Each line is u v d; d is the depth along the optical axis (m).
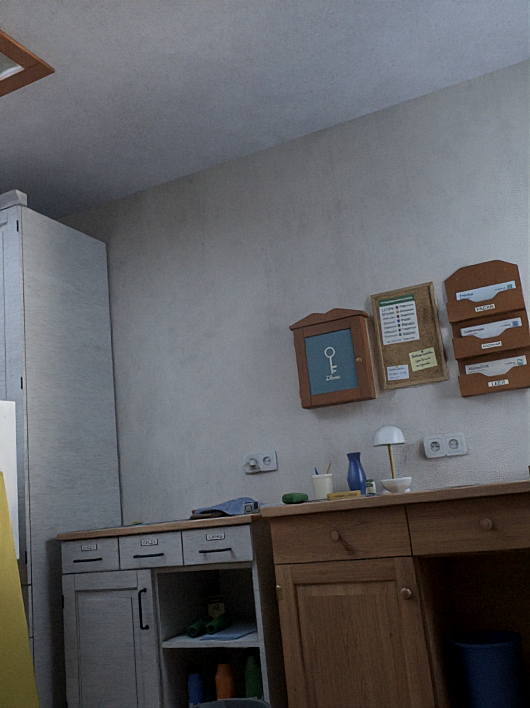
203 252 3.280
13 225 2.993
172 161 3.244
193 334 3.234
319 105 2.910
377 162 2.958
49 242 3.141
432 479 2.656
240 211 3.224
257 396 3.039
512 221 2.672
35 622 2.657
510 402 2.575
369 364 2.794
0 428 2.490
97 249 3.458
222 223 3.258
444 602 2.396
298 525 2.356
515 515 2.063
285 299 3.051
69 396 3.070
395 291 2.822
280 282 3.075
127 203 3.530
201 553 2.479
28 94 2.633
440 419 2.677
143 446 3.261
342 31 2.462
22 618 1.912
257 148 3.207
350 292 2.921
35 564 2.711
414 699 2.108
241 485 3.007
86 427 3.134
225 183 3.285
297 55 2.569
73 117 2.812
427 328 2.746
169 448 3.196
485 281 2.673
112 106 2.765
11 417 2.541
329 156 3.064
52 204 3.550
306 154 3.116
